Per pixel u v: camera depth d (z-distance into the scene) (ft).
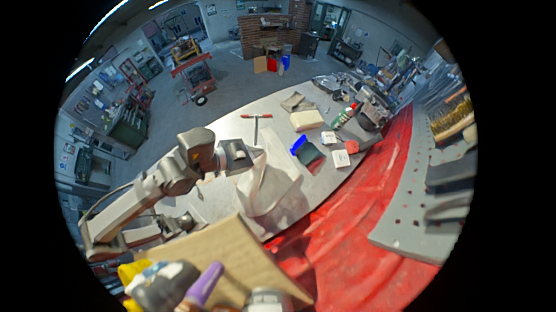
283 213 1.355
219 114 5.586
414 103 0.846
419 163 0.338
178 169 0.572
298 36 6.630
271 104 2.005
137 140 4.582
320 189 1.455
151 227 0.594
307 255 0.657
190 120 5.531
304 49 7.230
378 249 0.264
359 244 0.404
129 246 0.252
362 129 1.832
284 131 1.792
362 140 1.736
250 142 1.729
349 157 1.618
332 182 1.483
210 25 8.216
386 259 0.171
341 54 8.004
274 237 1.330
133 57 4.731
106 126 2.228
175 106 6.091
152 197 0.412
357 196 0.949
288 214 1.348
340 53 8.720
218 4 5.567
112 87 2.448
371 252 0.282
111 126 2.437
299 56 8.370
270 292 0.206
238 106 5.750
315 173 1.529
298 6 3.728
